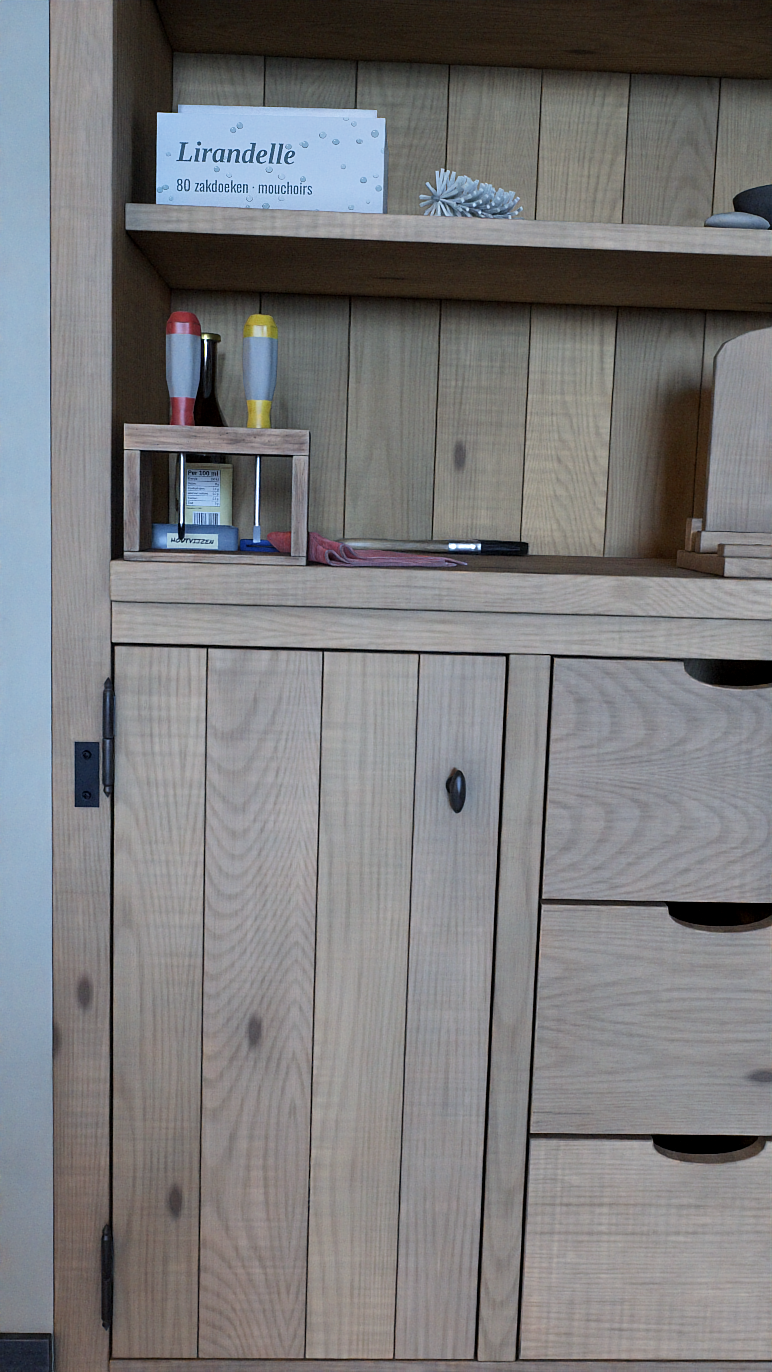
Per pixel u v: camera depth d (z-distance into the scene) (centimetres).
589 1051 125.2
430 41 143.3
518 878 122.5
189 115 122.2
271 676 118.9
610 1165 126.9
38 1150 124.4
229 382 154.8
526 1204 127.3
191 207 119.2
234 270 139.1
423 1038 124.4
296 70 150.2
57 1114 124.0
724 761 121.7
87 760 119.1
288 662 118.8
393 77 150.8
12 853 120.3
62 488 115.8
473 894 122.6
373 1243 127.1
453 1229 127.2
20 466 115.4
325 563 118.9
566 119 152.2
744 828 122.7
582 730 120.8
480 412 156.5
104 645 117.9
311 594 116.8
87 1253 126.1
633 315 155.6
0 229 112.5
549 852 122.3
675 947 124.1
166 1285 126.9
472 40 142.5
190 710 119.1
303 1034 123.8
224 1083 124.2
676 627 119.7
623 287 141.9
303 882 121.7
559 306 155.1
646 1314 129.3
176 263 136.0
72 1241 125.9
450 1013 124.1
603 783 121.5
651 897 123.3
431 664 119.3
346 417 156.1
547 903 123.4
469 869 122.2
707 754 121.5
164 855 120.9
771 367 128.7
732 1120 126.8
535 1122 126.0
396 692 119.6
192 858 121.0
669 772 121.6
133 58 121.9
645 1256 128.4
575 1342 129.4
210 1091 124.3
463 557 144.5
